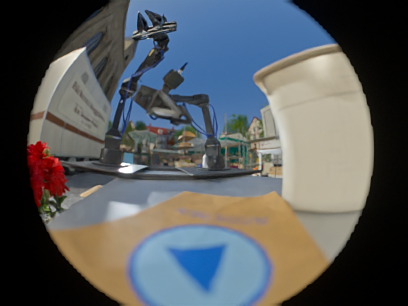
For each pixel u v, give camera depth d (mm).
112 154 340
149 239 56
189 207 137
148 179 311
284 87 93
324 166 52
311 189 64
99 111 1973
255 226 76
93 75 992
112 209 82
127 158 1674
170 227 81
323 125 52
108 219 60
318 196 52
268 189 205
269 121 3053
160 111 163
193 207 137
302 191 75
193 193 206
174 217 103
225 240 63
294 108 87
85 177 1186
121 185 191
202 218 105
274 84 106
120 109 401
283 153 113
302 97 72
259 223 80
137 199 139
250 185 268
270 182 274
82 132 1286
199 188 255
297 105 82
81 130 1229
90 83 1035
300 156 84
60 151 510
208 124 566
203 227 86
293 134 93
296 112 86
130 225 66
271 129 2984
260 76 124
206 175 366
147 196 162
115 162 353
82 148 1347
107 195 115
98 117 1999
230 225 87
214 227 85
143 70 287
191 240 64
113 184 181
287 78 84
